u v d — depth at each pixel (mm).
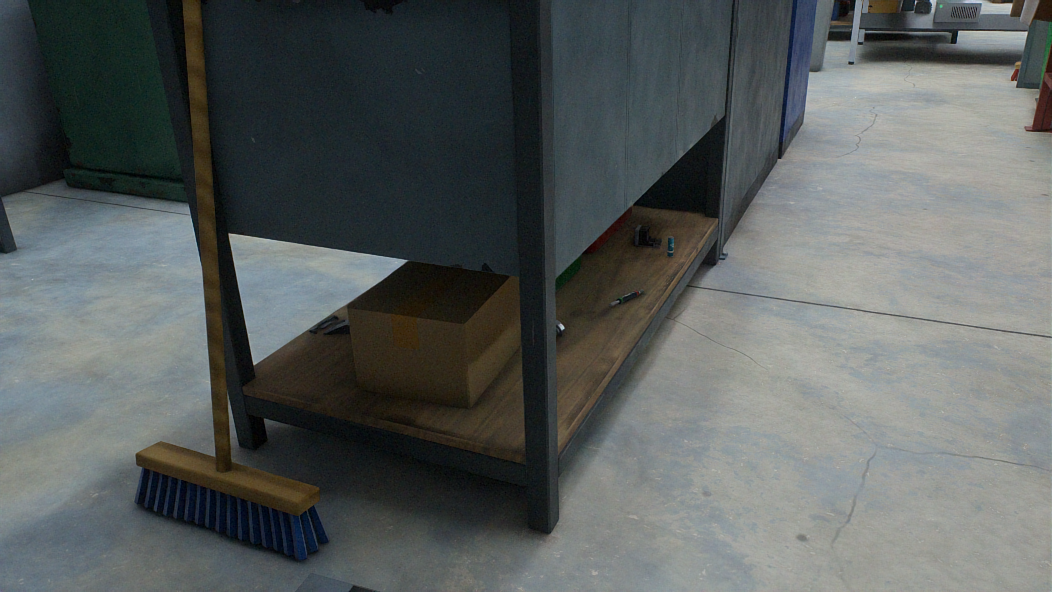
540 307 1121
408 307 1367
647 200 2403
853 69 5165
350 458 1488
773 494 1357
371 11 1098
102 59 2898
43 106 3218
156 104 2873
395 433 1341
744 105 2376
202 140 1153
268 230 1336
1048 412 1553
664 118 1564
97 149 3093
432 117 1122
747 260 2300
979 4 5273
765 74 2649
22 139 3160
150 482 1350
